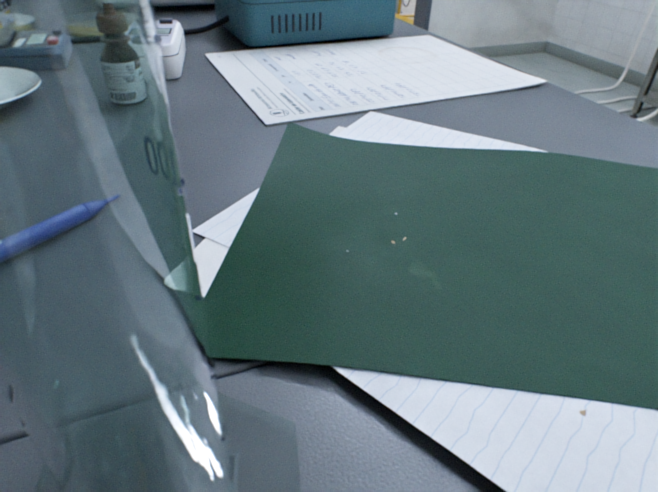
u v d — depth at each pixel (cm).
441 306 20.8
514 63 380.9
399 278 22.1
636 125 40.6
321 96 43.3
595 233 25.9
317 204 28.0
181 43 49.6
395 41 60.5
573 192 29.6
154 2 68.9
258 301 21.1
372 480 15.3
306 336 19.3
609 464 15.4
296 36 56.7
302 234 25.1
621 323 20.5
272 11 54.0
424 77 48.8
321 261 22.9
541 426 16.4
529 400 17.2
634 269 23.5
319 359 18.4
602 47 362.4
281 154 32.8
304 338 19.2
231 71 48.4
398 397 17.2
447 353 18.8
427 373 17.9
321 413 17.2
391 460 15.9
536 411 16.9
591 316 20.8
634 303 21.5
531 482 14.9
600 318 20.7
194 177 30.9
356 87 45.7
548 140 37.5
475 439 15.9
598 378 18.0
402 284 21.7
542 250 24.5
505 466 15.2
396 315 20.2
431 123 39.5
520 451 15.7
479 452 15.6
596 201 28.7
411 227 25.7
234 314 20.6
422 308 20.6
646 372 18.4
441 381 17.8
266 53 54.0
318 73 48.8
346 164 32.7
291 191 29.5
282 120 38.5
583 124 40.4
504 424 16.4
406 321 20.0
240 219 26.9
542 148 36.2
